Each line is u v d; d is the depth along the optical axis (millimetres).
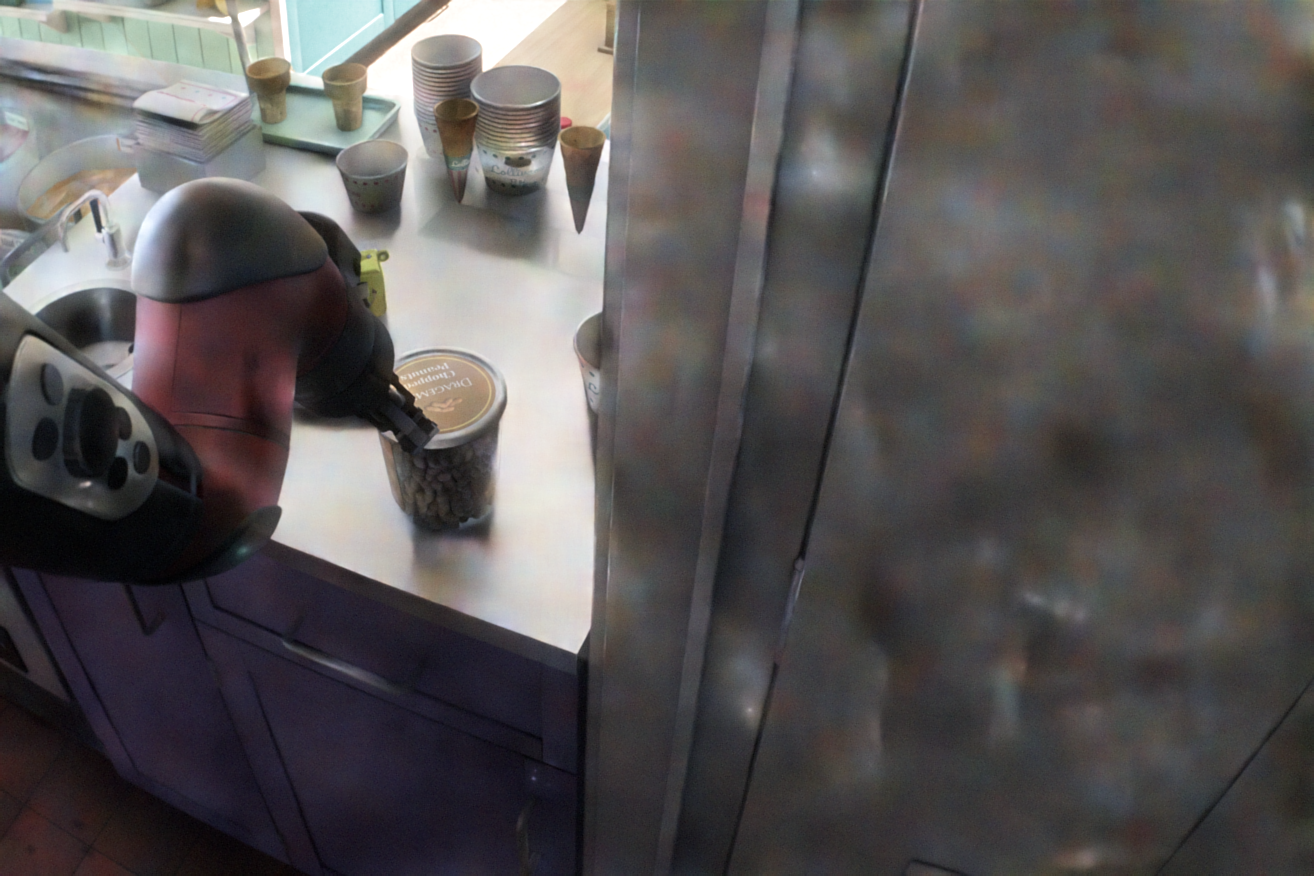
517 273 1282
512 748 1098
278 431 573
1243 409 506
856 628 695
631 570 815
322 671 1142
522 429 1112
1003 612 643
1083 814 736
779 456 698
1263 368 489
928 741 741
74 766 1760
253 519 536
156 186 1360
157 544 453
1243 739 639
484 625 957
